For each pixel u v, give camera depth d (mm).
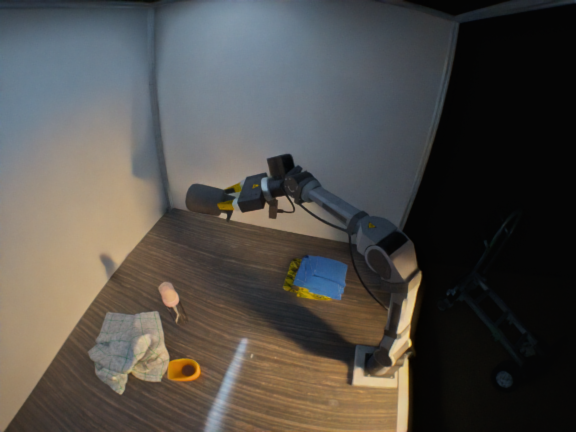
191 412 494
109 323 644
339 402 565
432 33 579
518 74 1169
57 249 536
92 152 634
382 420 516
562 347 1333
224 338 699
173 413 479
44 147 442
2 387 288
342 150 871
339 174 925
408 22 579
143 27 658
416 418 1120
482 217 1874
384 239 483
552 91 1131
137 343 551
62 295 552
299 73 745
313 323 775
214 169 1013
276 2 615
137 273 840
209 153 974
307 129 851
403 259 460
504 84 1248
